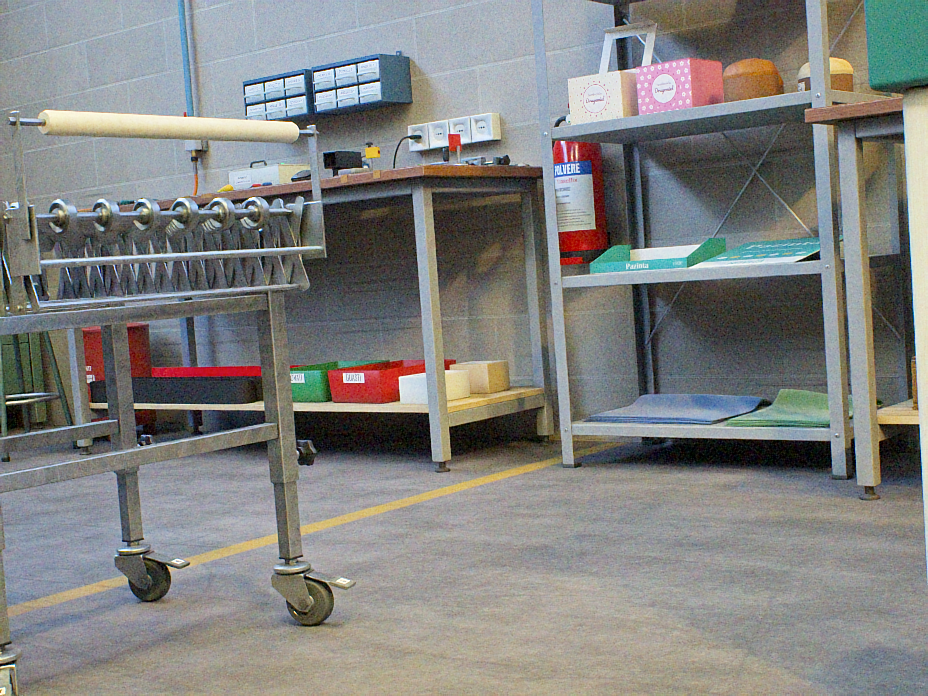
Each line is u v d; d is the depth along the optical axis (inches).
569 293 167.08
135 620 93.75
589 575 97.12
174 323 213.56
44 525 135.16
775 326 150.60
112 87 217.41
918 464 133.16
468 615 88.54
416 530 118.48
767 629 80.30
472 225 175.34
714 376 155.86
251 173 177.03
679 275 136.60
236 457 176.40
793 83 146.60
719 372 155.42
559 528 114.74
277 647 84.25
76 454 192.55
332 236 190.79
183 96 207.19
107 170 220.20
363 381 161.17
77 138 224.23
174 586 103.45
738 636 79.31
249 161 199.65
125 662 83.39
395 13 179.88
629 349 162.54
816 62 125.52
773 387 151.46
